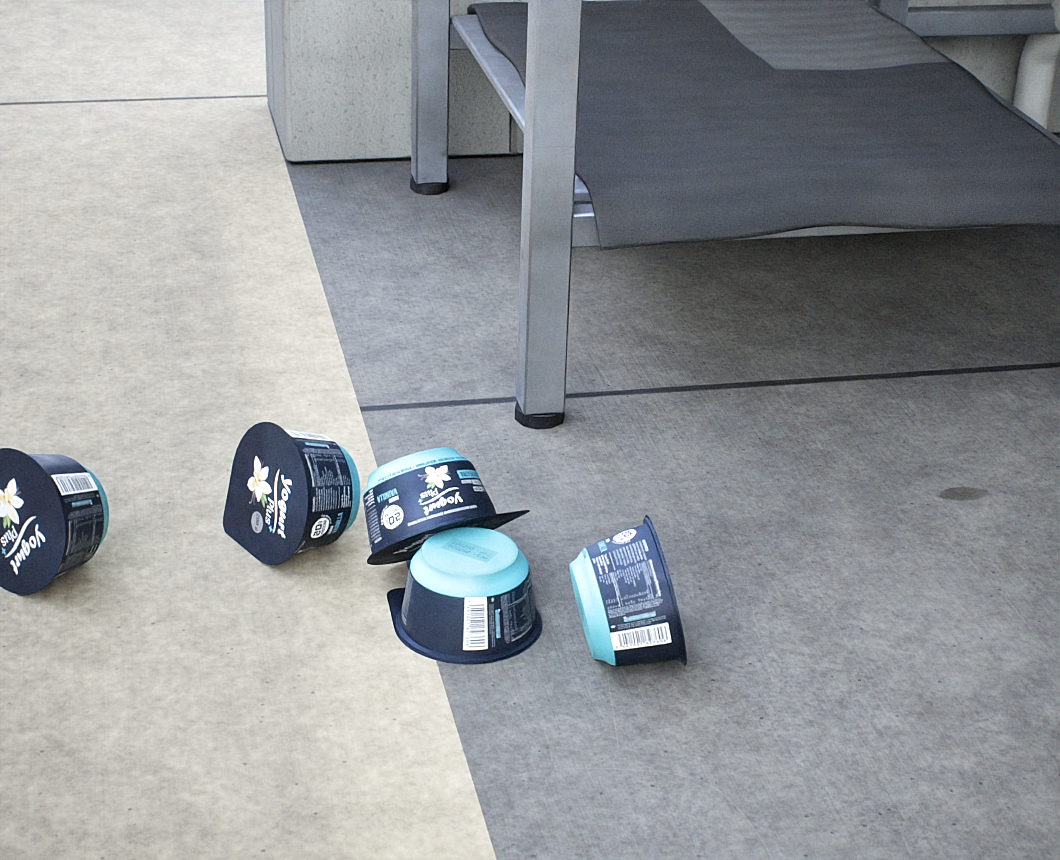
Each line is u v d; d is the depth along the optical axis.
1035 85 2.334
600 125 1.745
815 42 2.027
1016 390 1.778
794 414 1.718
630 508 1.557
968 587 1.467
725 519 1.547
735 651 1.379
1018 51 2.375
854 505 1.574
